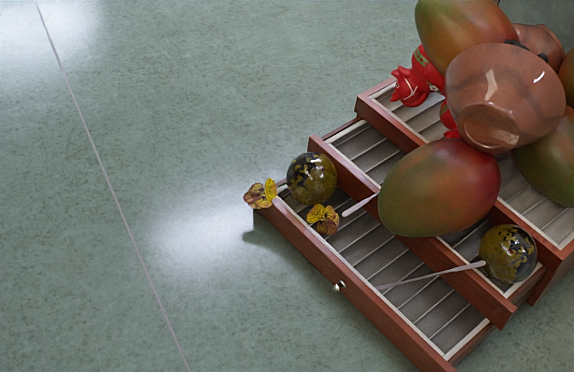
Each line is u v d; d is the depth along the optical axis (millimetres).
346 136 919
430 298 834
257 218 909
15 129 975
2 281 809
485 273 809
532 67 700
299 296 835
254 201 872
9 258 831
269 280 847
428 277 854
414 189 744
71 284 816
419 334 770
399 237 847
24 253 838
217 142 994
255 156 983
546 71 702
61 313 789
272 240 887
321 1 1257
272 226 902
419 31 824
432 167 741
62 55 1091
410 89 895
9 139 961
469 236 836
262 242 884
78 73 1066
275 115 1043
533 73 699
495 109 700
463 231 853
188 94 1056
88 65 1081
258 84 1086
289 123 1034
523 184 869
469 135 745
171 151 974
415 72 885
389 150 936
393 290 830
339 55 1155
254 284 841
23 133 971
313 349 789
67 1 1189
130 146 973
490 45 719
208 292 827
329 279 848
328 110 1061
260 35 1171
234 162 971
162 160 961
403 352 791
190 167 957
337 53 1158
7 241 847
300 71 1117
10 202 888
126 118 1010
